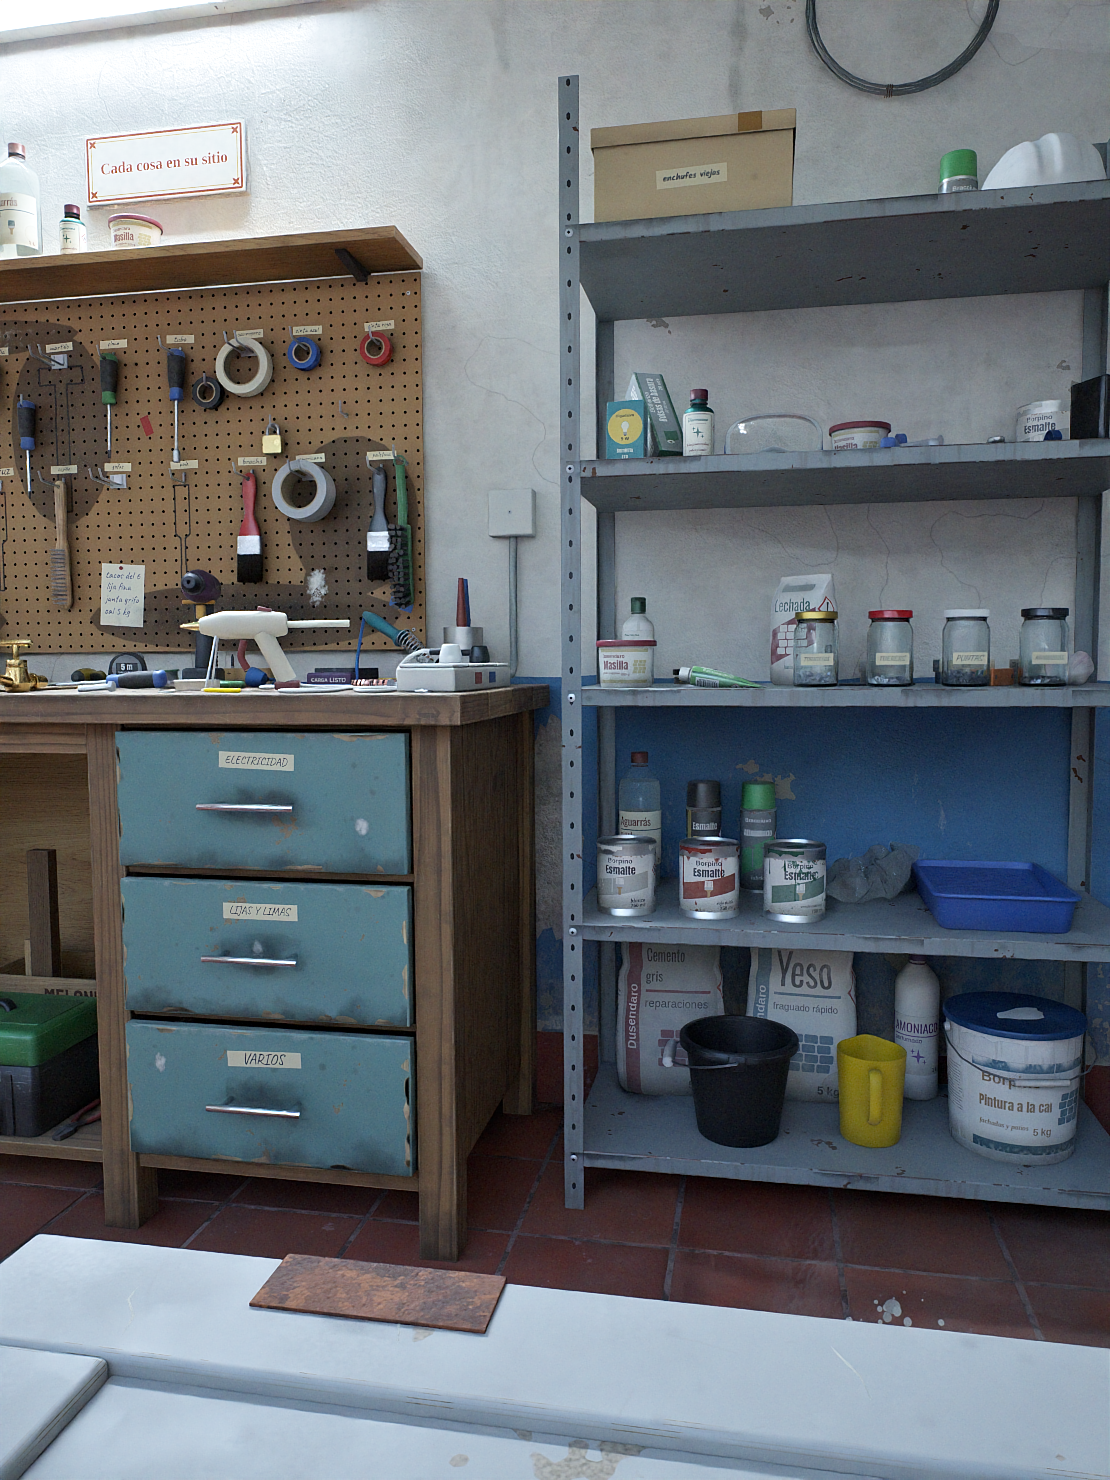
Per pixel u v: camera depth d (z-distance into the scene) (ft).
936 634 6.504
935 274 5.909
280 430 7.126
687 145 5.488
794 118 5.366
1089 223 5.228
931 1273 5.169
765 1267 5.223
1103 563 6.298
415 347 6.911
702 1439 0.959
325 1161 5.300
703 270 5.826
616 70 6.623
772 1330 1.101
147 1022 5.461
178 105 7.180
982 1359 1.053
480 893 5.916
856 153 6.394
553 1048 7.145
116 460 7.368
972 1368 1.040
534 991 7.041
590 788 6.981
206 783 5.275
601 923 5.670
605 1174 6.177
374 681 5.911
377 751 5.094
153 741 5.314
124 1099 5.566
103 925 5.515
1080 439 5.046
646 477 5.505
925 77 6.217
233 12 7.047
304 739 5.160
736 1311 1.133
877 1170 5.518
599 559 6.816
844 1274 5.164
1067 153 5.261
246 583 7.251
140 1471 0.940
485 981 6.038
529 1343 1.083
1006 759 6.480
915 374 6.420
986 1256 5.307
